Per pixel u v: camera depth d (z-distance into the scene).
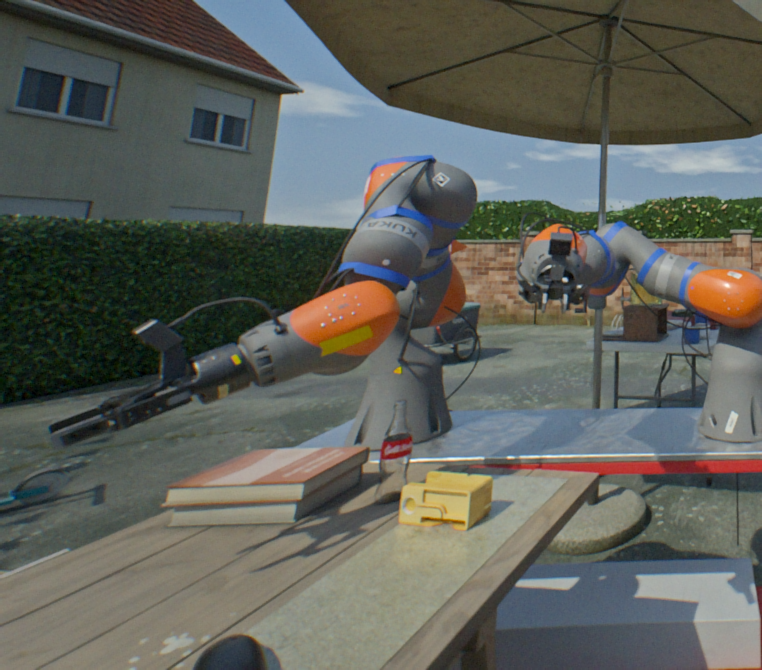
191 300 5.680
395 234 1.009
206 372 0.749
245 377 0.779
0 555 2.205
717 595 1.314
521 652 1.207
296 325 0.824
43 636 0.665
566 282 0.951
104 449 3.368
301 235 6.865
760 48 2.528
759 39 2.425
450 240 1.291
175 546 0.853
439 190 1.165
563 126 3.605
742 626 1.230
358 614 0.671
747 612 1.254
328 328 0.841
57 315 4.771
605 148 2.498
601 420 1.467
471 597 0.694
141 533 0.898
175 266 5.540
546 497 0.959
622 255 1.485
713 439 1.315
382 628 0.645
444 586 0.716
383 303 0.905
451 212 1.198
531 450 1.245
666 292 1.442
